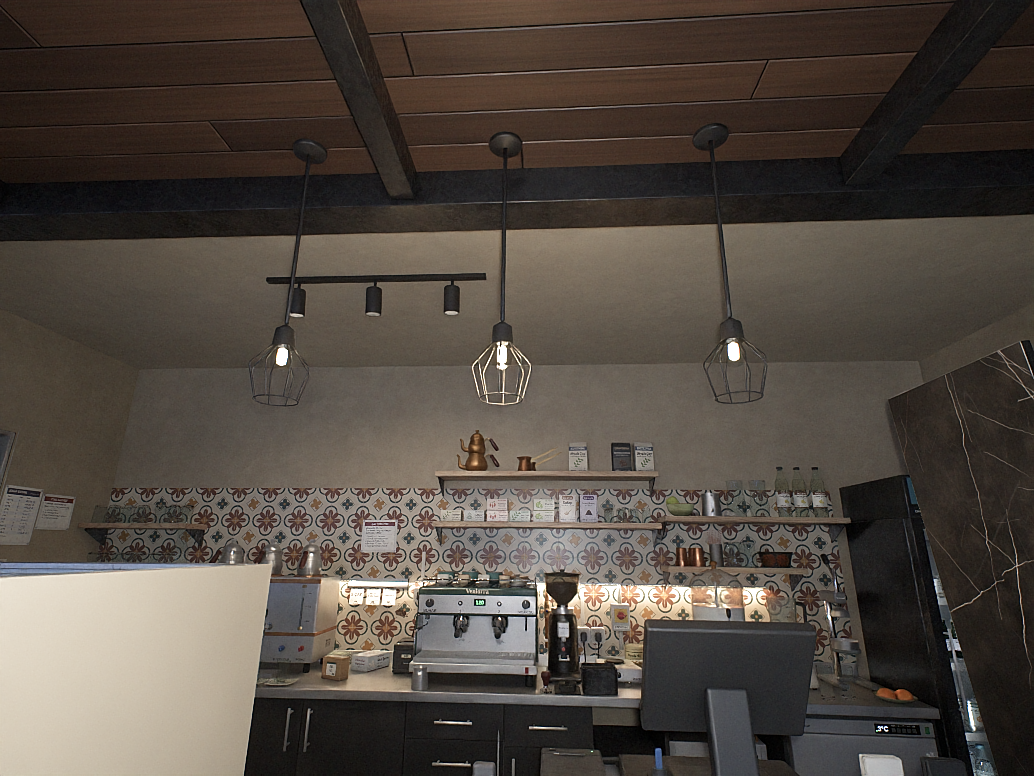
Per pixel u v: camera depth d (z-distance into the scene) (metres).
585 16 1.254
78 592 0.577
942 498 1.281
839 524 3.099
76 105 1.529
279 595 2.971
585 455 3.297
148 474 3.578
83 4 1.246
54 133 1.634
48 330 3.122
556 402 3.541
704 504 3.183
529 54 1.351
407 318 2.914
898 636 2.698
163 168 1.775
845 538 3.197
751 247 2.201
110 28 1.301
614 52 1.343
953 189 1.641
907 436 1.380
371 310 2.399
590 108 1.512
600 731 2.795
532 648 2.835
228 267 2.406
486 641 2.858
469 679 2.767
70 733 0.568
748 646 1.154
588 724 2.456
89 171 1.796
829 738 2.382
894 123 1.422
